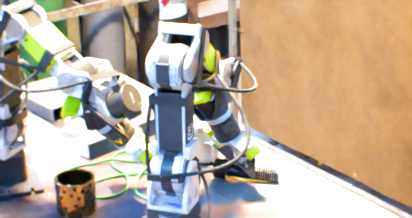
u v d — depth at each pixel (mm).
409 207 3918
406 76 3421
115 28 4386
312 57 3809
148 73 1841
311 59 3817
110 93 1994
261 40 4035
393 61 3454
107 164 2274
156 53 1838
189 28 1876
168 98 1870
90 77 1957
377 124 3592
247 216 2037
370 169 3684
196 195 1949
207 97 2043
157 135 1906
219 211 2060
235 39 4182
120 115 1988
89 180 2085
